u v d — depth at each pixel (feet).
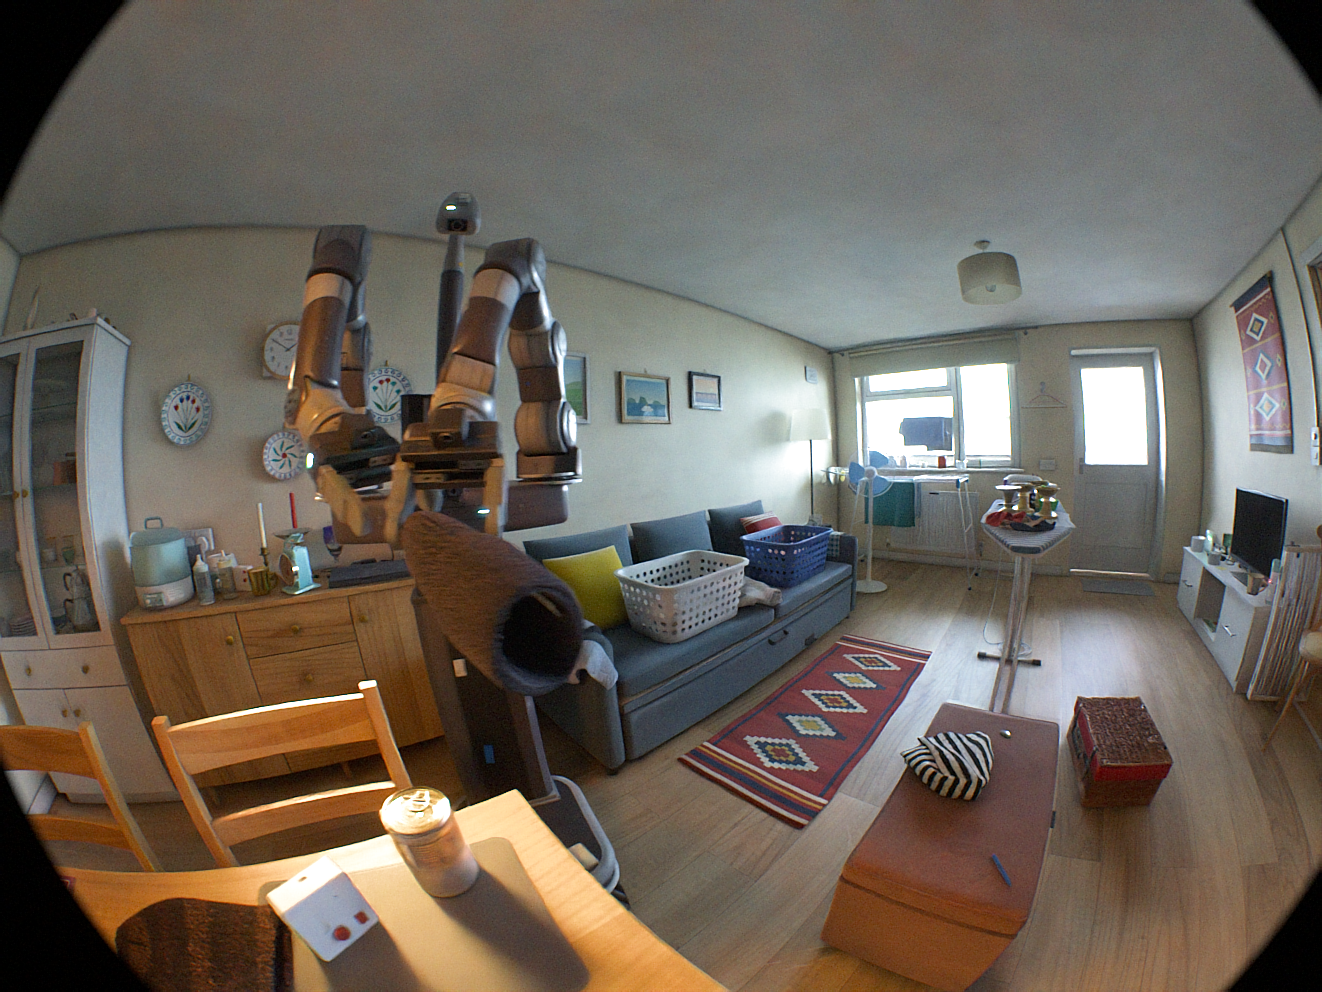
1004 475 10.675
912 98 2.783
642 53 2.491
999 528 4.113
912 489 11.038
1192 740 2.257
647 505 8.572
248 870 0.554
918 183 4.297
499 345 1.576
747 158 4.176
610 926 0.850
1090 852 1.833
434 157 3.409
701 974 0.674
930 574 11.488
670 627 5.261
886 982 1.461
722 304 9.675
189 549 2.774
